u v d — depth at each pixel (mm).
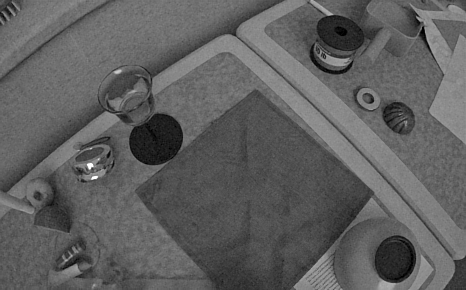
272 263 368
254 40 515
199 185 410
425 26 505
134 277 362
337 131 445
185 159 425
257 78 479
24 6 365
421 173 411
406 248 307
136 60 583
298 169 417
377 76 481
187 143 437
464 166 412
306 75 482
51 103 498
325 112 464
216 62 494
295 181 410
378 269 293
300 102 462
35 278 354
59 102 512
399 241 310
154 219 394
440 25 539
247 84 475
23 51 348
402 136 436
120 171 421
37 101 467
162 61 642
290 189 406
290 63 492
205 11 606
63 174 420
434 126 442
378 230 326
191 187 409
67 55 449
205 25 643
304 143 432
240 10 679
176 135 435
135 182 415
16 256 365
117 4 444
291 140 435
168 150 426
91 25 439
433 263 355
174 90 473
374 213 390
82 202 403
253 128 443
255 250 375
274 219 390
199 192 406
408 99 463
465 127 439
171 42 613
